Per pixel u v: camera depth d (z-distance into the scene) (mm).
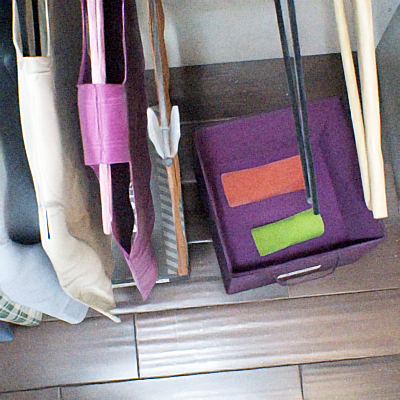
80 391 1521
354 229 1516
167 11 1415
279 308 1554
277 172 1550
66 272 773
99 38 763
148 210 1095
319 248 1577
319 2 1436
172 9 1409
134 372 1528
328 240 1580
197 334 1544
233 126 1396
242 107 1646
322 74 1662
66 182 795
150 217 1142
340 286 1564
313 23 1521
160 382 1524
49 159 700
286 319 1550
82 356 1535
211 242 1584
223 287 1564
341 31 814
